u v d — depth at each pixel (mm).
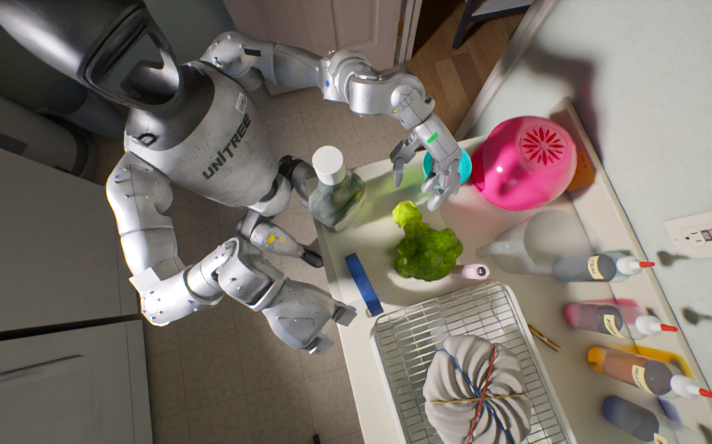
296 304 353
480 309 572
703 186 402
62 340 1032
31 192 1073
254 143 525
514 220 614
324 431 1323
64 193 1199
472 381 433
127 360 1270
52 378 950
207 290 369
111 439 1113
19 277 968
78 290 1153
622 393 539
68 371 1003
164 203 438
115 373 1199
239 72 448
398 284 586
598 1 478
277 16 1247
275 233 842
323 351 407
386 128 1661
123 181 392
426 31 1808
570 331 564
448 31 1808
